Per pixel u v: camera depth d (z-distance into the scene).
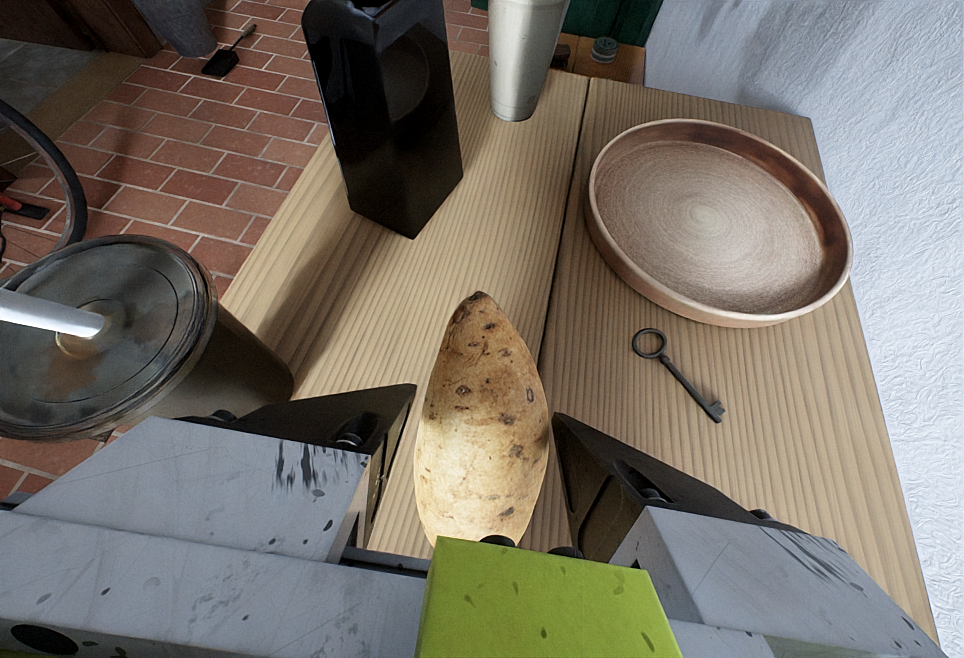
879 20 0.289
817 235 0.260
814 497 0.191
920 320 0.210
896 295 0.226
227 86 1.639
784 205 0.272
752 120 0.325
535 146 0.299
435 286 0.237
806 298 0.236
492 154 0.292
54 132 1.470
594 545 0.084
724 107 0.331
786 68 0.393
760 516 0.076
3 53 1.676
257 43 1.790
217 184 1.387
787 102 0.377
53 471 0.943
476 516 0.107
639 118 0.320
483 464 0.106
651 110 0.325
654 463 0.096
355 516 0.060
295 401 0.086
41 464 0.949
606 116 0.319
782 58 0.404
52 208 1.306
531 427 0.112
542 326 0.229
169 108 1.560
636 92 0.336
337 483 0.056
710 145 0.297
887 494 0.193
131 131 1.493
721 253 0.250
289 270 0.238
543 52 0.256
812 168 0.301
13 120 0.988
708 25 0.646
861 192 0.268
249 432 0.065
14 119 0.987
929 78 0.239
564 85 0.336
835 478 0.195
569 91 0.332
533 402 0.114
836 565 0.063
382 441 0.073
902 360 0.214
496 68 0.273
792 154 0.307
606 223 0.257
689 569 0.056
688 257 0.247
